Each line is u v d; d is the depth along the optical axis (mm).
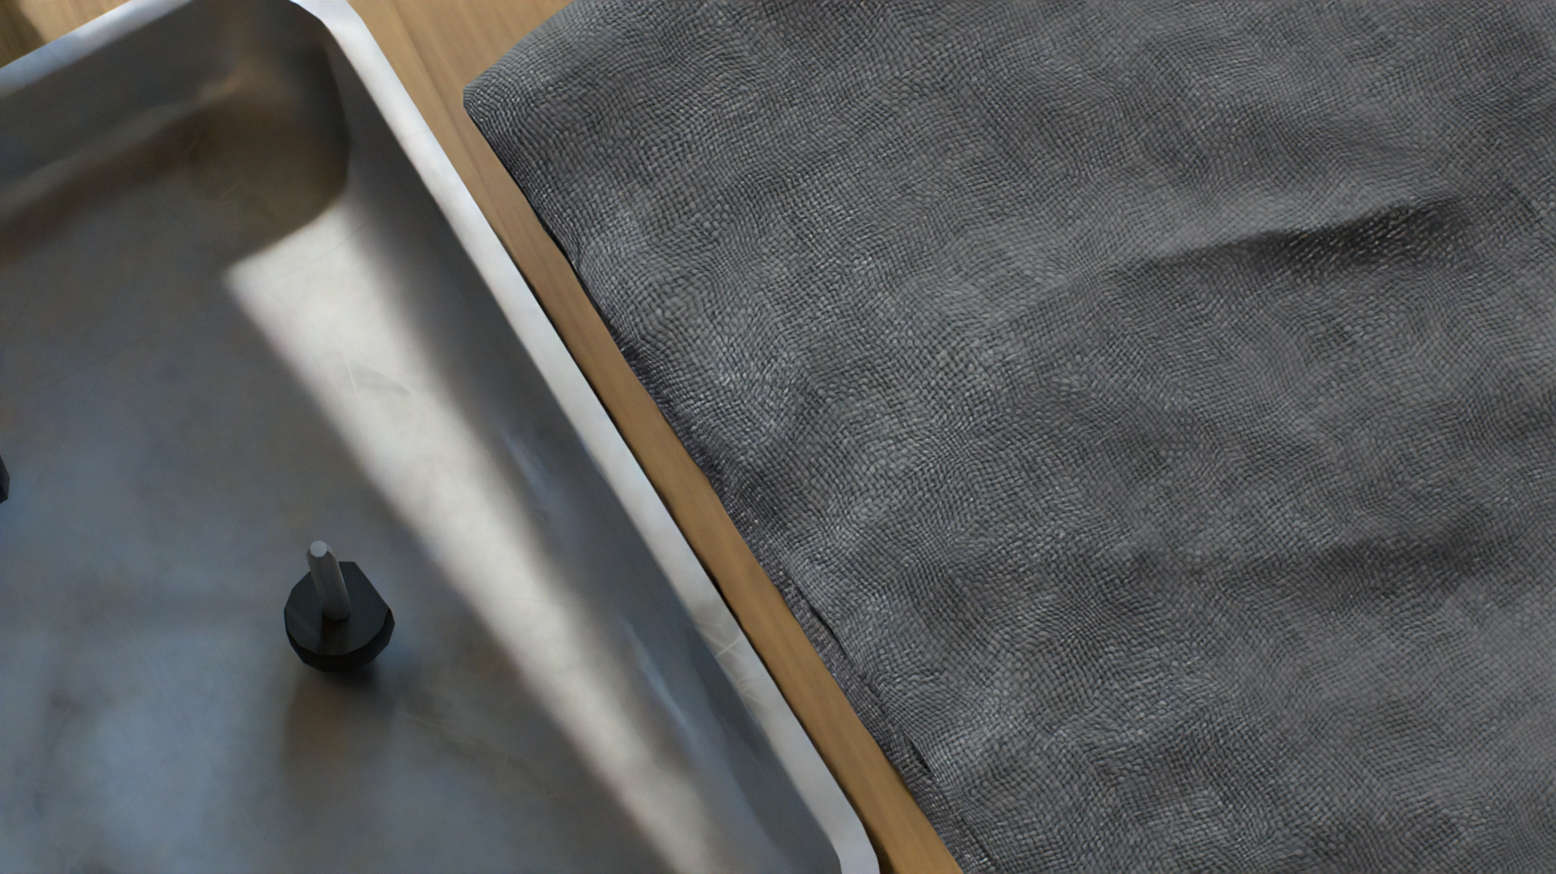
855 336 392
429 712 390
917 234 395
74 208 409
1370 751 374
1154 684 377
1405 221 395
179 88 410
